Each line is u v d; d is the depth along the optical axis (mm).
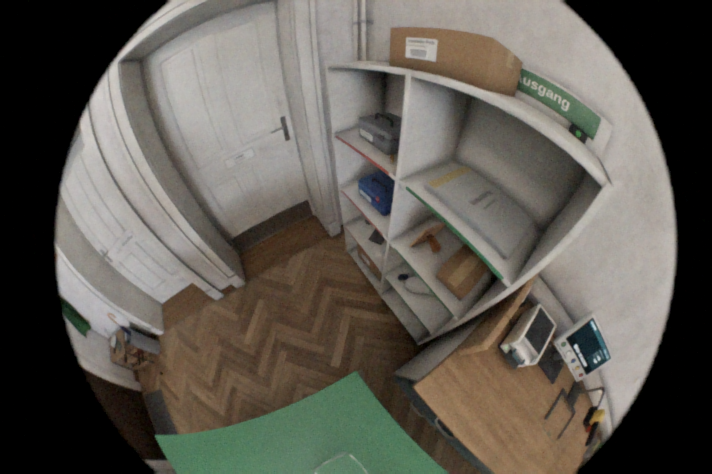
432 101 440
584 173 276
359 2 476
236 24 422
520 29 169
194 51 394
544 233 459
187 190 992
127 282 854
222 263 1299
